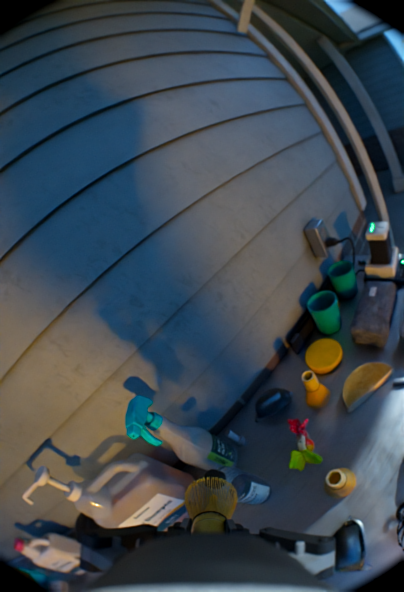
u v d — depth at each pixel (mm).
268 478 324
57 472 308
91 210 332
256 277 517
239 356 515
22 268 282
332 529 164
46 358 312
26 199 267
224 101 432
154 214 383
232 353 506
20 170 253
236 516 279
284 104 545
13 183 251
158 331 415
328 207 673
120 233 357
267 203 518
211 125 425
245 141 474
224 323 480
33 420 291
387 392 302
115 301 368
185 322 440
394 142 2112
